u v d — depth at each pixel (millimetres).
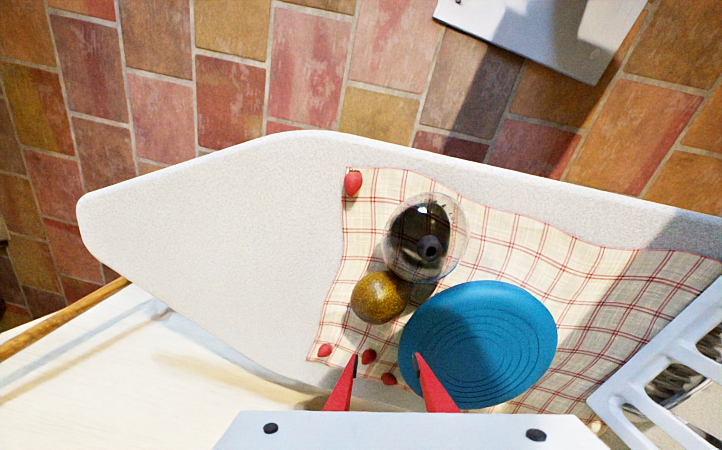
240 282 505
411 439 109
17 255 1559
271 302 514
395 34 919
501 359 425
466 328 408
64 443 479
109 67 1084
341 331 518
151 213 471
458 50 914
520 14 849
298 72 1003
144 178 448
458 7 862
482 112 976
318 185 412
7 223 1474
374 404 715
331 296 488
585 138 966
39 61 1111
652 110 909
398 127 1031
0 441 461
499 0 842
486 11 857
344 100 1019
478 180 379
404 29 911
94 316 798
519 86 931
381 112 1019
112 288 697
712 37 820
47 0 1018
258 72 1020
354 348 529
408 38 919
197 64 1037
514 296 374
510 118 972
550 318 383
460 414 120
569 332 454
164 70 1061
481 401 475
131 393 595
